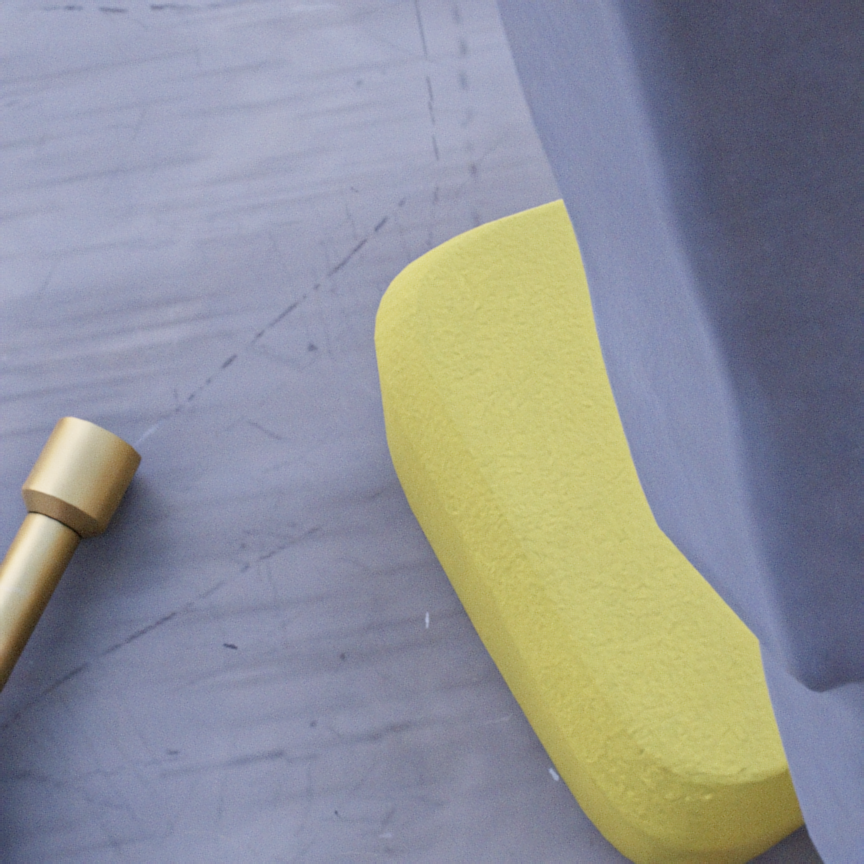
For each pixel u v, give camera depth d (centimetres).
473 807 33.2
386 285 36.9
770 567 8.9
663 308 9.0
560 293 30.0
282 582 34.8
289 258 37.2
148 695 34.1
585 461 29.0
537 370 29.6
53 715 34.0
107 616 34.7
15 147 38.3
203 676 34.2
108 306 36.9
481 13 39.0
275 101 38.4
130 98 38.6
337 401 36.0
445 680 34.0
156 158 38.1
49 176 38.0
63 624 34.7
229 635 34.5
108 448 34.1
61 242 37.5
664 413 9.6
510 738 33.6
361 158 37.9
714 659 27.9
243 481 35.5
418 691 33.9
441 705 33.8
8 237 37.6
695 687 27.8
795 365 8.5
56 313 36.9
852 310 8.4
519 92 38.3
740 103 7.8
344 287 36.9
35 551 33.6
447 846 32.9
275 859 33.0
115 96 38.6
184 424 36.0
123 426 36.0
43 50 39.1
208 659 34.3
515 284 30.1
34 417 36.1
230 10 39.3
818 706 10.5
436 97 38.3
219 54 38.9
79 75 38.8
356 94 38.4
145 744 33.8
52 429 36.0
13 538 35.3
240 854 33.0
